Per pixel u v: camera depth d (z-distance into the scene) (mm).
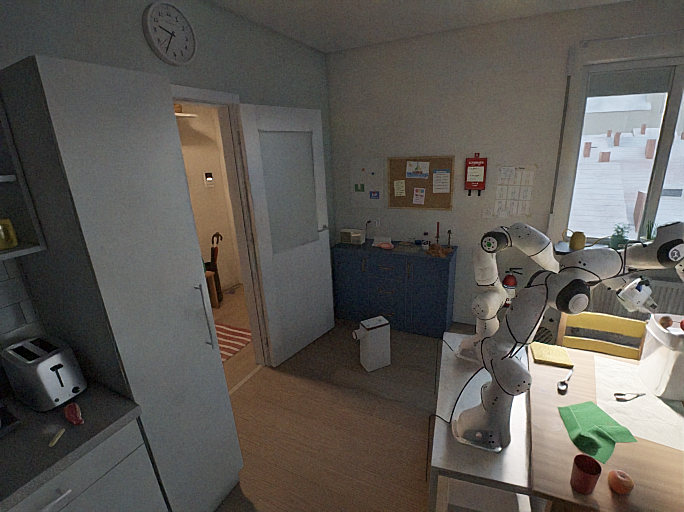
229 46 2062
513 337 1100
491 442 1214
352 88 3068
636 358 1634
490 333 1663
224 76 2054
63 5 1274
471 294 3151
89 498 1020
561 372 1400
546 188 2608
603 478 940
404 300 3041
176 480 1326
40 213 1036
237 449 1649
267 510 1624
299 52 2716
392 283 3044
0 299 1202
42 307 1280
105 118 966
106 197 994
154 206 1138
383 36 2674
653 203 2413
